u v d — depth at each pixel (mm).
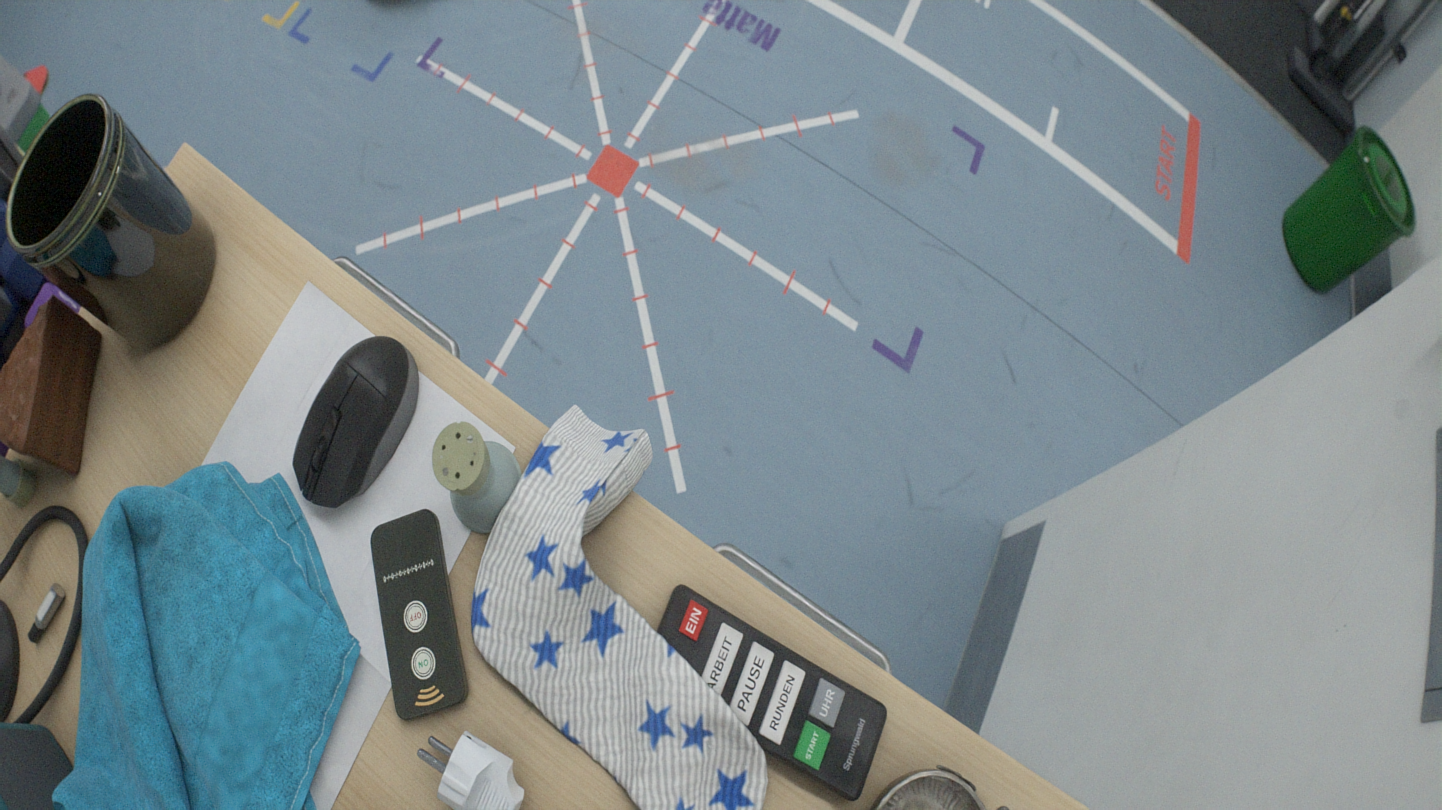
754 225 1501
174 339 436
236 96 1633
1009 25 1719
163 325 416
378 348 403
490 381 1389
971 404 1384
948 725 368
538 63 1638
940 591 1271
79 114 345
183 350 433
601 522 402
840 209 1517
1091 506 957
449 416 419
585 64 1636
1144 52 1727
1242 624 518
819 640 383
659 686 354
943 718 369
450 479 345
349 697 368
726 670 359
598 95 1606
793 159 1555
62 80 1707
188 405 421
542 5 1700
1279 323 1463
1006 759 361
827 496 1326
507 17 1688
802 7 1705
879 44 1673
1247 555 548
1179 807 501
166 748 318
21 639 366
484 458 349
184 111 1627
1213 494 648
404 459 411
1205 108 1677
